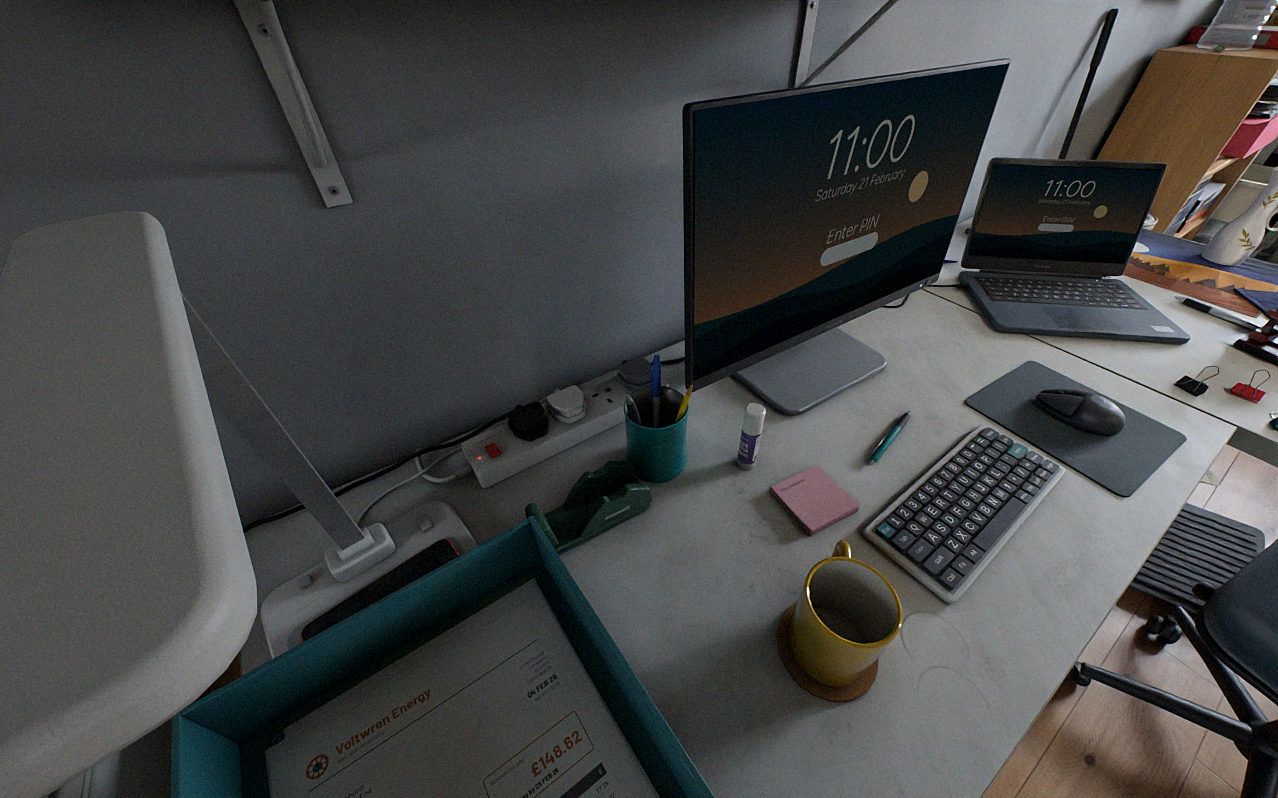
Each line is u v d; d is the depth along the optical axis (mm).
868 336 881
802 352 820
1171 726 1050
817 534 570
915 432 697
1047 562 543
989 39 970
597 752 347
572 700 371
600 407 688
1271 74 1305
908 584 524
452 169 528
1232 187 1952
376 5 424
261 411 364
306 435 591
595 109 584
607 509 547
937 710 434
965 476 615
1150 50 1474
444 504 583
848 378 768
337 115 448
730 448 674
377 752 347
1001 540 552
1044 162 947
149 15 356
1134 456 658
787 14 669
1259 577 828
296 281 499
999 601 509
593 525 551
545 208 614
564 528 561
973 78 622
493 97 514
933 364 818
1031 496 591
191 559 92
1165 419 716
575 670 387
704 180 470
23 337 154
